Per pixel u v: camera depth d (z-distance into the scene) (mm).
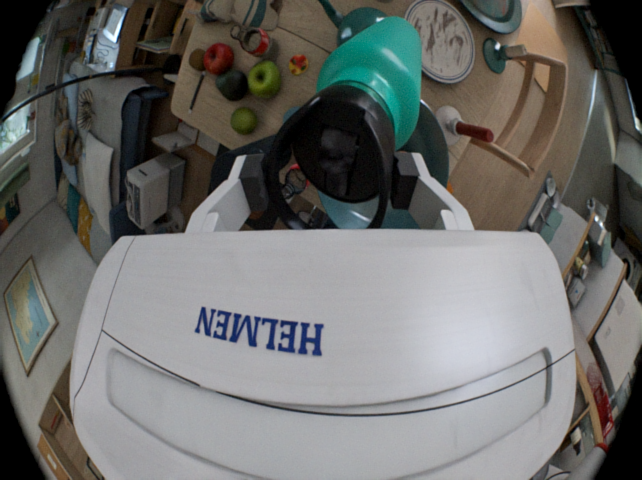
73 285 973
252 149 320
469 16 274
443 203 73
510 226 1144
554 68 203
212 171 286
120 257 56
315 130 94
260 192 93
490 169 1035
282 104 457
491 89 341
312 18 359
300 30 375
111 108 739
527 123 824
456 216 68
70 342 723
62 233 1046
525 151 355
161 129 1247
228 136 506
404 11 317
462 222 67
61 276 881
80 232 1128
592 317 421
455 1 267
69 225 1164
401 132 118
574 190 827
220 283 51
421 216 88
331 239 56
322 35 376
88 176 852
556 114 238
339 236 57
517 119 384
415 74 108
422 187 81
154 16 680
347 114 81
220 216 82
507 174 1012
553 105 245
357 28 277
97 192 879
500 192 1073
